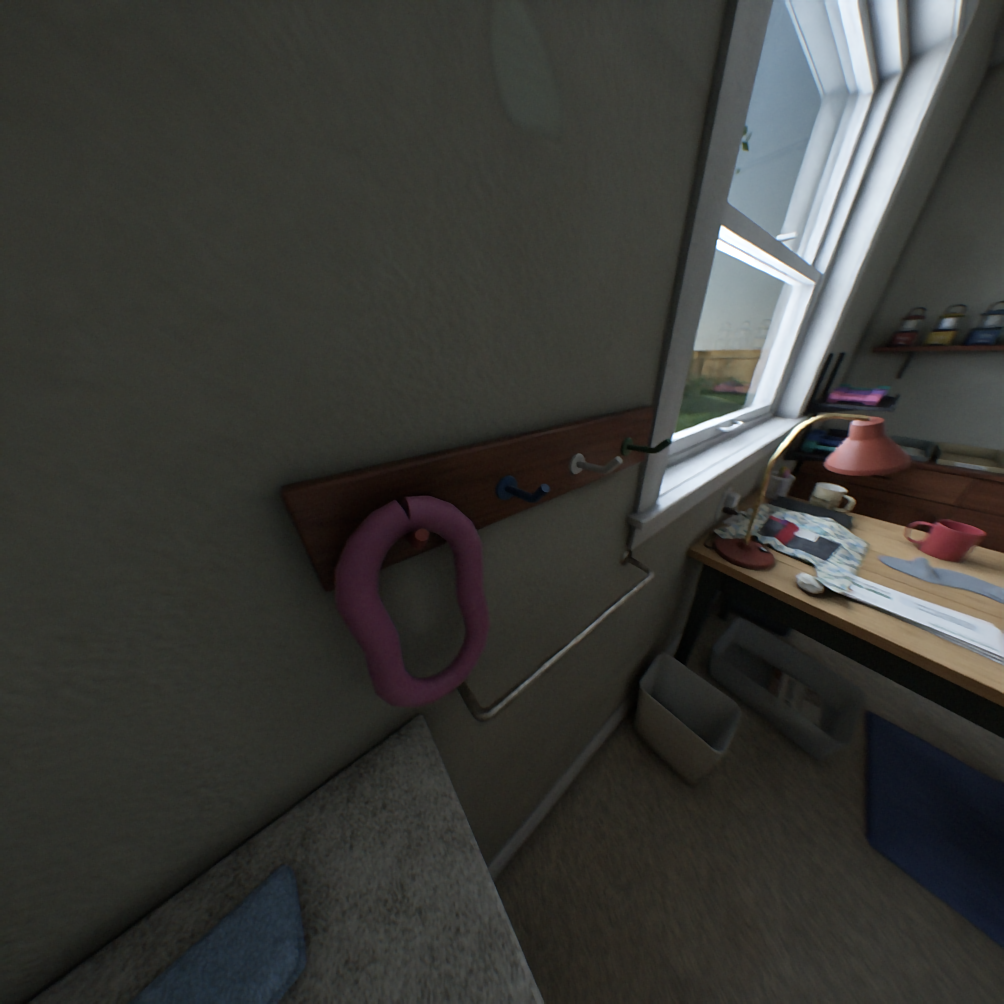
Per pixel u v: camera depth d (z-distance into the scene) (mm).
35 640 149
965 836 831
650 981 651
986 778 940
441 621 330
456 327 227
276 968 195
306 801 288
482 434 277
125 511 153
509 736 555
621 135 259
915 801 896
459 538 237
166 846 226
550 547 418
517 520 352
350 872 248
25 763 162
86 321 127
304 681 250
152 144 122
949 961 667
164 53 117
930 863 788
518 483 306
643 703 961
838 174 949
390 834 267
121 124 116
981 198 1354
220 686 210
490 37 179
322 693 265
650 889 762
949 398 1576
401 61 159
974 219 1381
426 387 228
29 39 101
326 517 199
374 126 161
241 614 203
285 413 180
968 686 540
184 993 187
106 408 138
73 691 164
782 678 1202
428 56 165
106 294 127
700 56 283
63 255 118
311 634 239
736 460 796
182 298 141
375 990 202
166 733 199
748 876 779
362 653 278
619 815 885
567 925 716
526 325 266
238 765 239
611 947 689
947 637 603
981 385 1492
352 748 312
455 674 301
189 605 183
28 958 194
